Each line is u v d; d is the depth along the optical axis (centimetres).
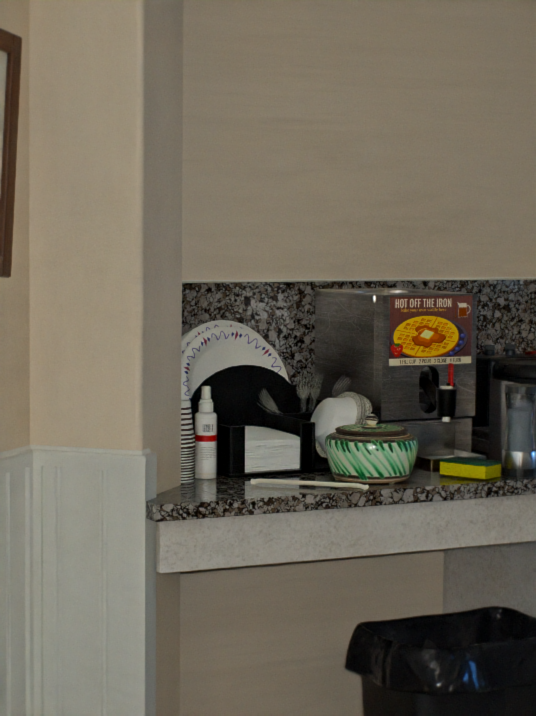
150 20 317.4
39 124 321.8
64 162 320.8
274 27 389.6
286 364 395.2
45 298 324.0
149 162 319.3
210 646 394.6
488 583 402.4
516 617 383.6
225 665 396.5
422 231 410.0
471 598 408.9
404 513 342.0
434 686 348.5
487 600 402.9
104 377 321.4
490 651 356.2
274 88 390.8
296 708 405.3
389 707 361.4
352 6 397.6
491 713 359.1
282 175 393.3
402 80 404.6
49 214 322.5
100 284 320.3
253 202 390.7
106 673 325.4
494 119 416.2
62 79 319.7
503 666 358.6
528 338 422.8
